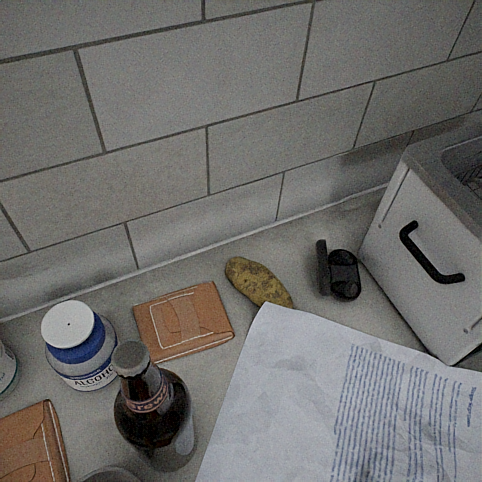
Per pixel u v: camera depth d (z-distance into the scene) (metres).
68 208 0.420
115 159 0.399
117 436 0.440
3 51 0.289
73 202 0.417
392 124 0.546
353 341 0.508
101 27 0.304
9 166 0.357
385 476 0.409
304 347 0.502
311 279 0.557
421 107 0.545
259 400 0.465
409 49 0.455
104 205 0.438
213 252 0.576
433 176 0.397
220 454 0.433
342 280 0.541
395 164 0.626
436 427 0.453
